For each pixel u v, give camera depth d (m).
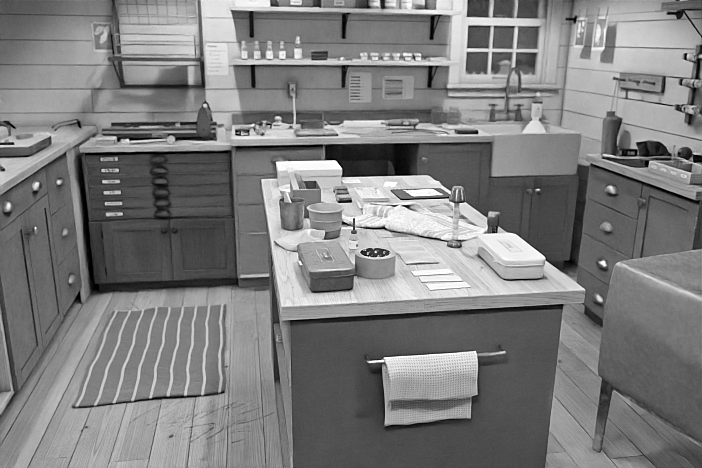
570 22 4.287
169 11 3.855
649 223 2.852
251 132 3.774
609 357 2.221
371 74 4.162
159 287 3.834
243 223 3.707
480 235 1.707
